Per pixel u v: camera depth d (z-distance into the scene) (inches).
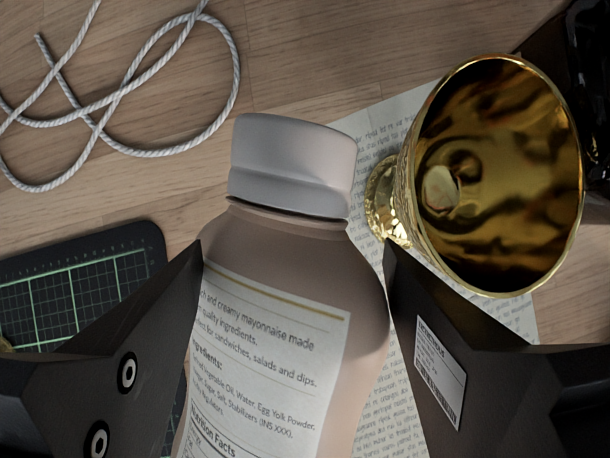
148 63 11.02
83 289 11.07
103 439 2.62
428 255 5.17
